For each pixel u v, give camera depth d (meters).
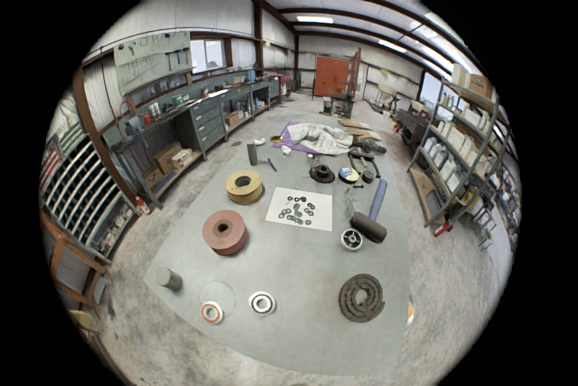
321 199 0.450
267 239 0.368
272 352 0.193
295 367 0.167
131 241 1.160
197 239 0.361
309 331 0.224
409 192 1.667
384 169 0.566
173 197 1.615
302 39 4.727
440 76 2.528
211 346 0.662
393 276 0.281
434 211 1.182
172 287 0.247
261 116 3.308
